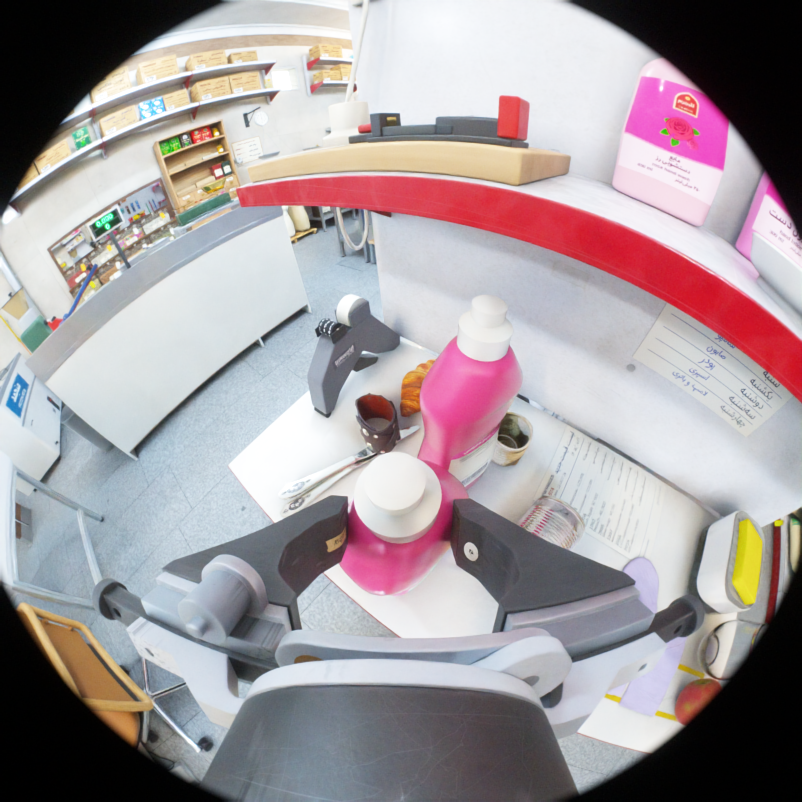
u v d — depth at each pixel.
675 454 0.286
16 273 0.963
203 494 1.281
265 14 1.018
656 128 0.080
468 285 0.368
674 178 0.096
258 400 1.664
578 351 0.319
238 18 0.924
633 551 0.270
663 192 0.108
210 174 2.273
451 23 0.116
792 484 0.131
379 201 0.137
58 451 1.379
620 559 0.269
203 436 1.517
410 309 0.478
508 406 0.222
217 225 1.245
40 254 1.134
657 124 0.078
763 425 0.158
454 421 0.195
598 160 0.160
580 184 0.133
